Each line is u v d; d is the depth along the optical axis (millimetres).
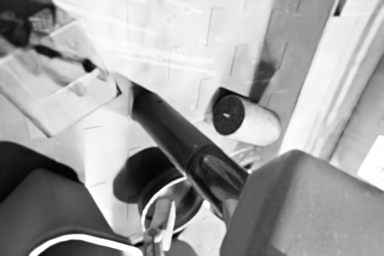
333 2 504
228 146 544
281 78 527
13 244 273
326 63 587
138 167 434
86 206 335
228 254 53
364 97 754
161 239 165
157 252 151
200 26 370
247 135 441
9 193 339
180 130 300
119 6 301
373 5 571
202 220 628
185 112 433
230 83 457
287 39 481
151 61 355
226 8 379
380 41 664
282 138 656
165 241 172
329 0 490
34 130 316
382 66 708
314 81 597
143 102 358
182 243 583
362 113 766
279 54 489
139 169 437
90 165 383
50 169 351
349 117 795
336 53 589
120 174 422
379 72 716
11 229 292
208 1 358
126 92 357
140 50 339
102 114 354
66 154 354
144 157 432
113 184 424
